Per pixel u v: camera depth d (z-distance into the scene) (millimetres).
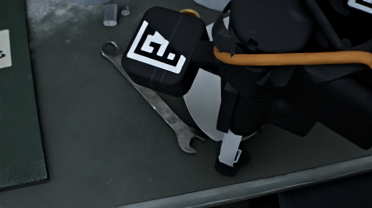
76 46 584
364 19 219
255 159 542
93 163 522
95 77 568
